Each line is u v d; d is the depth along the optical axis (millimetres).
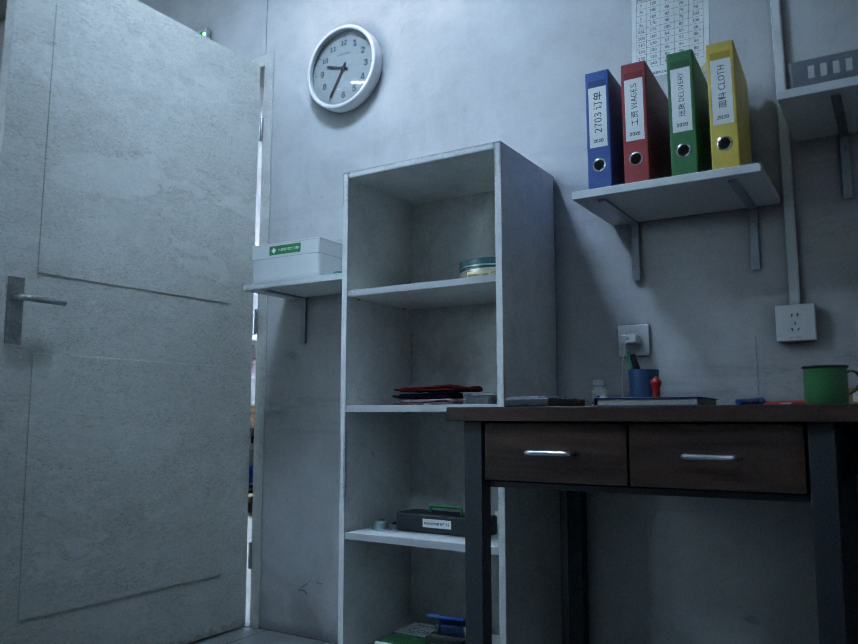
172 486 2400
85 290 2188
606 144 1830
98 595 2154
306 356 2628
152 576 2313
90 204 2216
